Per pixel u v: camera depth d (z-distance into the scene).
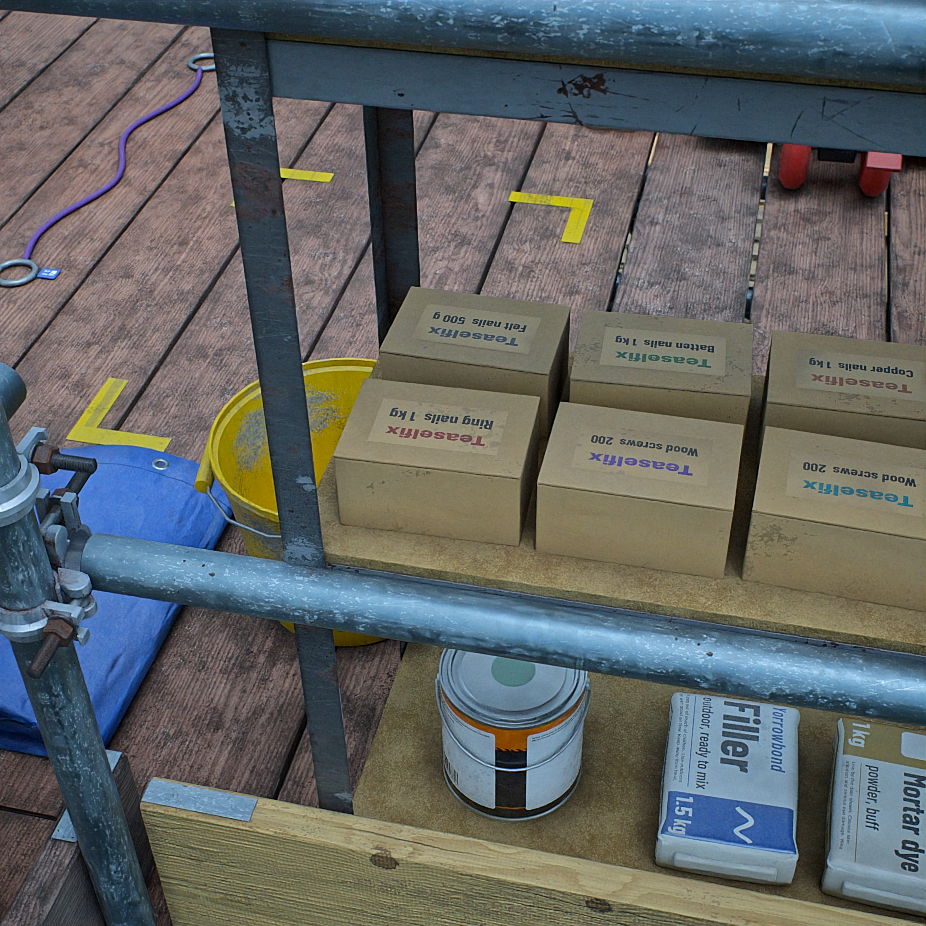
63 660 1.144
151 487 1.922
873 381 1.145
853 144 0.786
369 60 0.822
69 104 2.989
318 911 1.380
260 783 1.621
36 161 2.795
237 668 1.757
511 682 1.375
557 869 1.269
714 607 1.055
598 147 2.800
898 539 1.009
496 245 2.554
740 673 1.033
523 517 1.115
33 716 1.625
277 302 0.951
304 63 0.833
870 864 1.319
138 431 2.126
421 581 1.105
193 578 1.114
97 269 2.482
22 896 1.301
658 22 0.725
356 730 1.679
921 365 1.160
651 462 1.071
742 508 1.140
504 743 1.349
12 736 1.675
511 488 1.070
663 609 1.062
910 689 1.011
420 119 2.908
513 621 1.066
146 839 1.510
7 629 1.092
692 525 1.048
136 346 2.298
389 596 1.087
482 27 0.748
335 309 2.376
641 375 1.157
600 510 1.060
